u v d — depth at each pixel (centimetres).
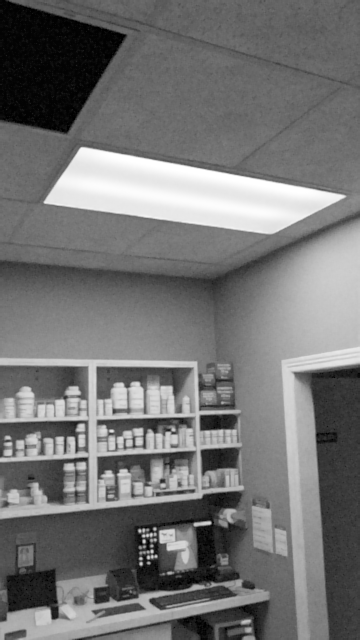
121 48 143.7
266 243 313.4
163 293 372.6
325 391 421.4
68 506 295.1
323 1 130.3
